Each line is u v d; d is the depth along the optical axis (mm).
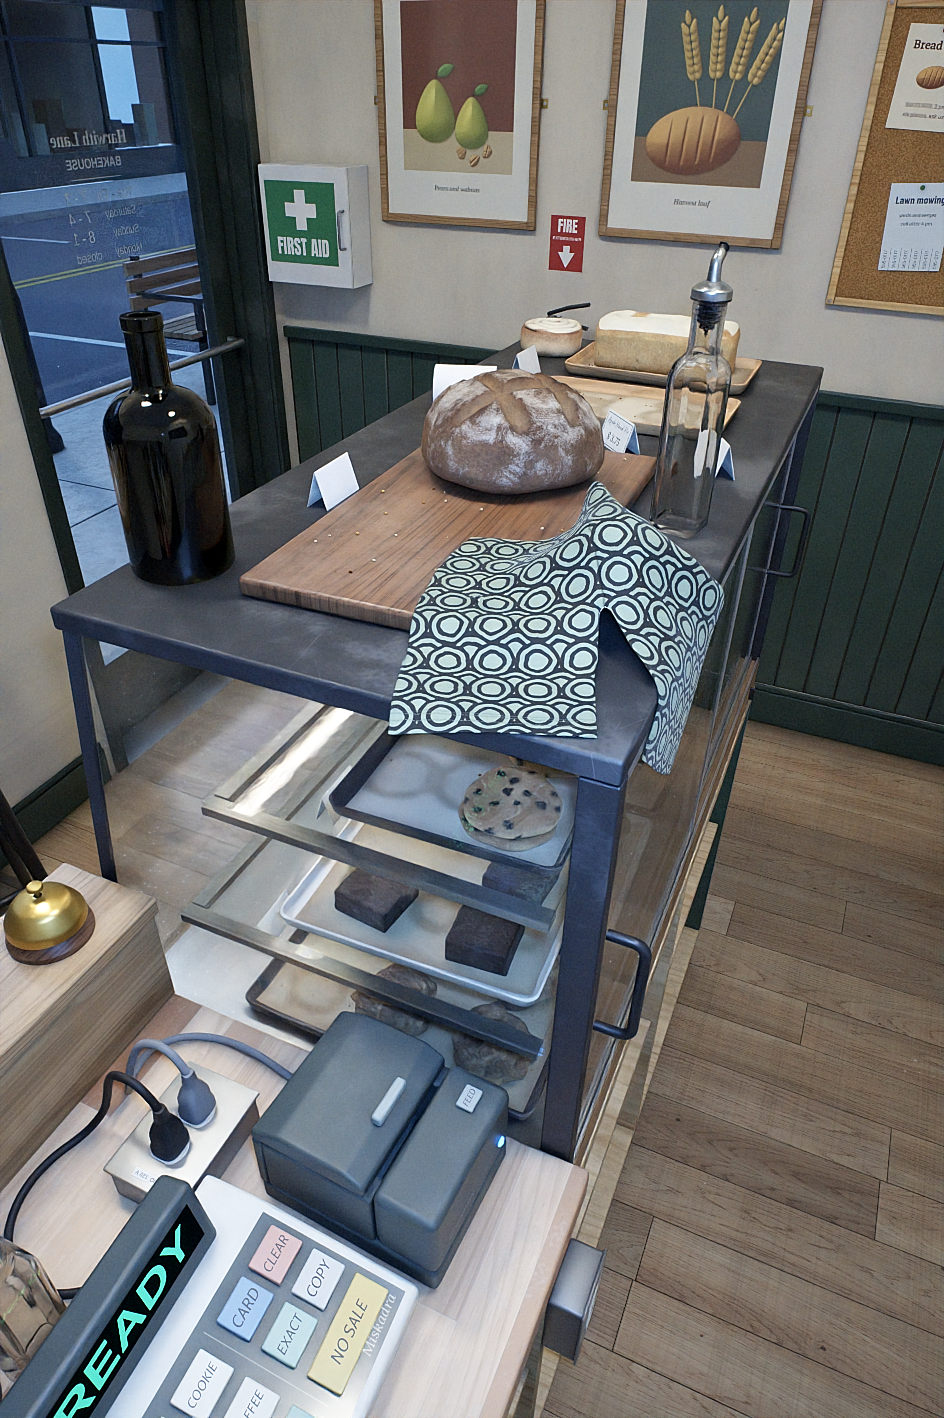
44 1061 839
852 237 2231
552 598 713
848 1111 1893
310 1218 801
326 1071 798
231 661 694
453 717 627
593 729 616
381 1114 754
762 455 1079
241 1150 865
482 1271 778
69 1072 876
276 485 982
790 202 2257
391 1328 717
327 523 855
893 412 2388
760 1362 1514
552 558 730
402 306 2821
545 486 893
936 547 2541
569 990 731
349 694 660
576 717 627
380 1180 743
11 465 2180
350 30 2465
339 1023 848
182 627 728
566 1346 1033
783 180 2222
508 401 885
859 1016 2089
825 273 2306
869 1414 1452
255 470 3226
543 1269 780
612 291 2543
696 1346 1534
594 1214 1601
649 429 1124
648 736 663
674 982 2020
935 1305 1586
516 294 2658
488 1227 809
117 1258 662
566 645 683
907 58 2008
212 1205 765
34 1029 802
